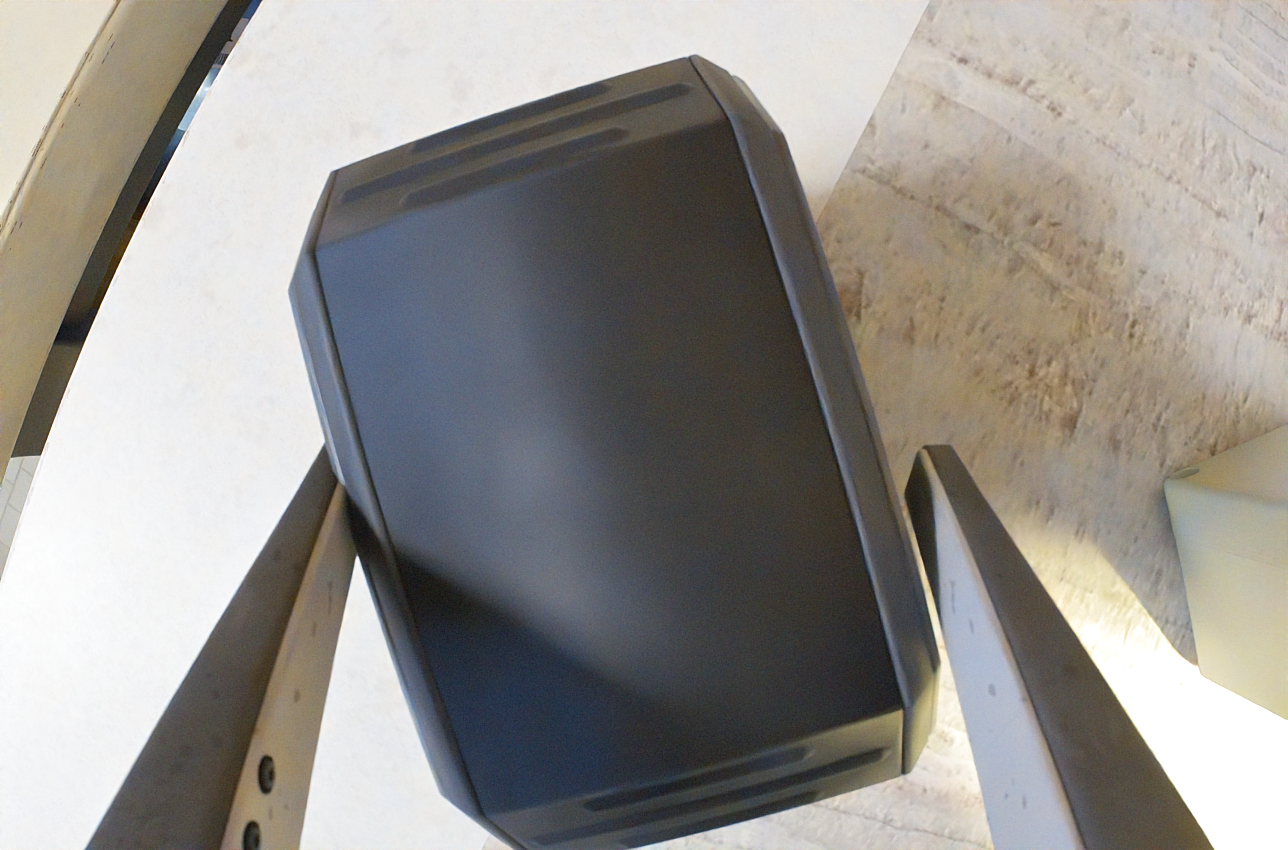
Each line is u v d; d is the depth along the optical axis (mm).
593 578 90
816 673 89
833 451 90
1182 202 189
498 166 92
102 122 206
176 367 191
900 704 89
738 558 89
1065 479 190
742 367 89
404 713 193
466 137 102
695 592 89
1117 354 189
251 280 190
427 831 194
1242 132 188
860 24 189
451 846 194
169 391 191
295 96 189
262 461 192
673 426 90
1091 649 191
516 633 90
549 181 90
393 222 91
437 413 91
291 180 190
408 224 91
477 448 90
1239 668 169
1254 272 189
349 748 194
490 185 91
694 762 90
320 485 94
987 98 188
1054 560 191
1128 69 188
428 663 91
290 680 75
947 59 187
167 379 191
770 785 96
